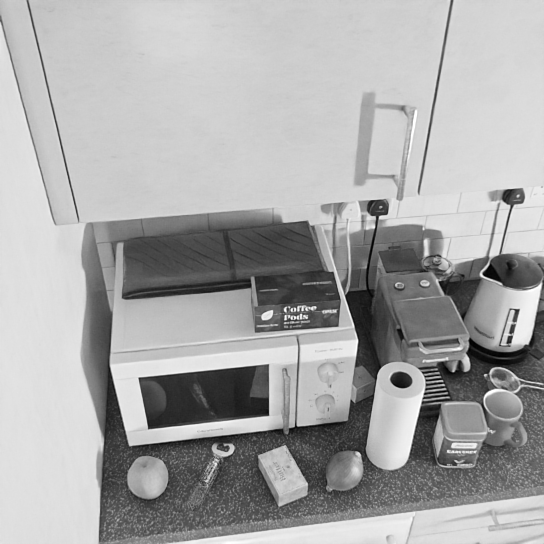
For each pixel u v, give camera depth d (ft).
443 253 5.665
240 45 3.154
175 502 4.299
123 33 3.044
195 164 3.542
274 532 4.350
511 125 3.651
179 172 3.561
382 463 4.451
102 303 5.170
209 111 3.354
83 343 4.223
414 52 3.296
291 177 3.678
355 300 5.705
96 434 4.391
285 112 3.415
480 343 5.163
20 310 2.843
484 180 3.873
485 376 5.082
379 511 4.317
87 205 3.618
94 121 3.305
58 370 3.455
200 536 4.216
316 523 4.308
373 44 3.240
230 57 3.186
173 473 4.456
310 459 4.537
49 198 3.557
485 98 3.519
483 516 4.698
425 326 4.386
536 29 3.304
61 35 3.012
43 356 3.167
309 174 3.682
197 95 3.289
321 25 3.144
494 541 4.982
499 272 4.888
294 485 4.245
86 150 3.402
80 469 3.781
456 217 5.424
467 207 5.372
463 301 5.697
